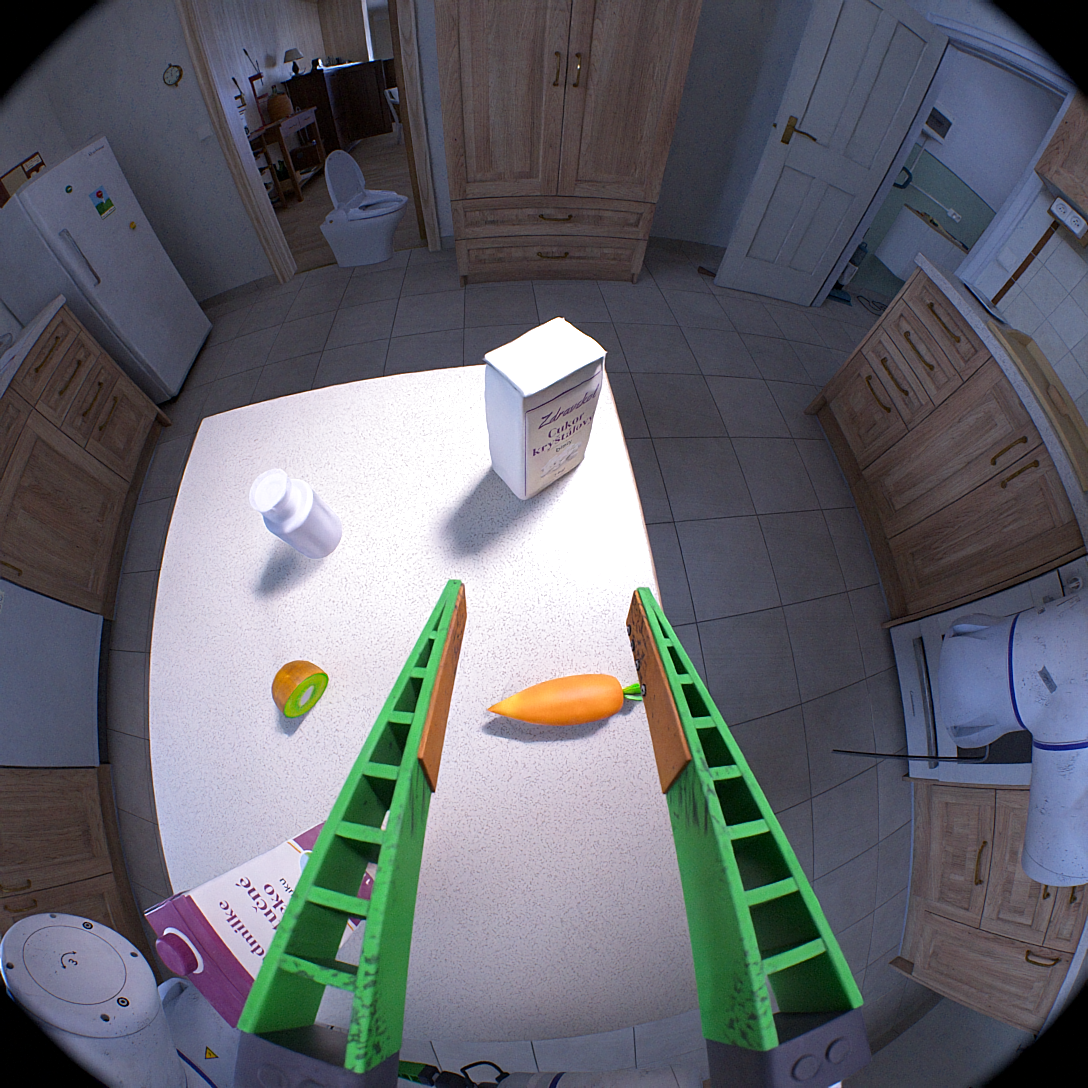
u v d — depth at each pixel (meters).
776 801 0.905
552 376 0.258
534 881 0.263
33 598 0.546
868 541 1.237
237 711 0.298
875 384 1.029
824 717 1.002
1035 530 0.491
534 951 0.232
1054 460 0.393
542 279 1.693
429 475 0.402
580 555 0.377
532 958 0.229
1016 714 0.207
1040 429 0.421
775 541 1.223
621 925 0.245
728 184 1.463
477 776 0.298
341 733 0.303
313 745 0.295
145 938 0.452
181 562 0.349
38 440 0.564
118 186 0.522
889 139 0.695
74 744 0.585
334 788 0.282
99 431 0.865
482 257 1.495
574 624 0.352
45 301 0.509
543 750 0.310
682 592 1.144
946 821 0.639
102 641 0.894
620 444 0.427
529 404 0.267
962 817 0.578
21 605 0.489
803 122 0.808
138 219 0.728
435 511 0.387
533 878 0.264
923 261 0.628
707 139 1.218
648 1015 0.195
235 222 1.252
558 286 1.679
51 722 0.514
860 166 0.901
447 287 1.654
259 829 0.255
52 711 0.533
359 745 0.300
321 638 0.333
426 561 0.367
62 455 0.686
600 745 0.313
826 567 1.197
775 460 1.352
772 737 0.983
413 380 0.451
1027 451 0.490
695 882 0.052
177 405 1.369
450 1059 0.497
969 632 0.323
